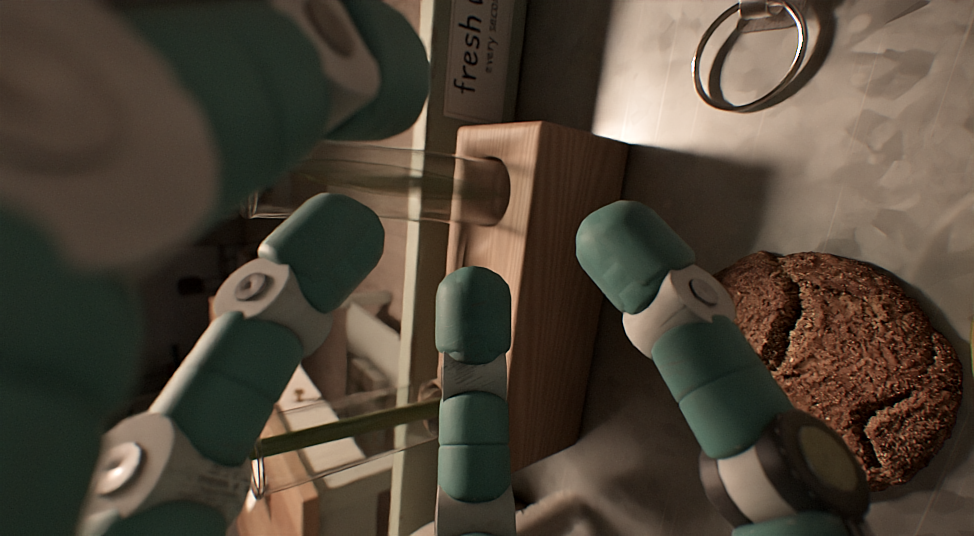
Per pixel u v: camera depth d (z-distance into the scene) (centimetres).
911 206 13.3
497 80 25.3
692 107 18.4
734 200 17.3
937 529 13.3
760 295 15.9
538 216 18.2
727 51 17.1
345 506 85.7
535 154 17.5
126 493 5.9
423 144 23.8
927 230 13.1
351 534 88.4
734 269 16.9
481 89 24.8
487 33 24.1
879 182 13.8
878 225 13.9
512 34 25.2
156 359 523.8
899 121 13.4
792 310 15.3
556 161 18.0
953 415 12.6
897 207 13.5
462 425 10.1
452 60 23.3
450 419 10.3
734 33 16.9
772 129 16.1
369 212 9.3
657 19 19.3
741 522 7.3
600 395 23.3
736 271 16.8
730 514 7.4
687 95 18.5
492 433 10.1
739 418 7.3
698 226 18.5
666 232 9.1
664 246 8.9
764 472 6.8
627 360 21.8
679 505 20.1
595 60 22.1
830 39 14.6
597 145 19.3
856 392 13.8
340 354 288.7
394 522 30.4
